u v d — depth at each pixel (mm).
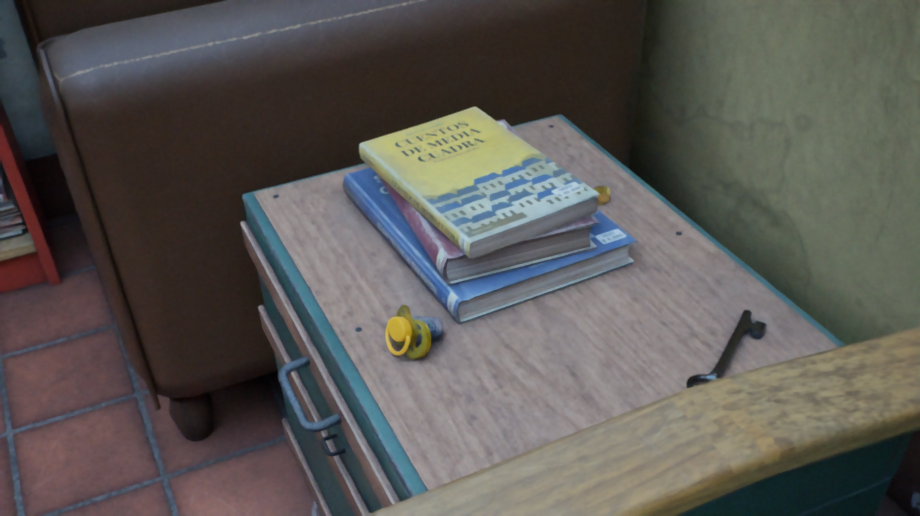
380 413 791
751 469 491
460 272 865
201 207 1116
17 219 1671
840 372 544
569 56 1189
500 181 903
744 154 1334
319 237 987
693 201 1483
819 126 1185
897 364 553
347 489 954
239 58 1033
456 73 1140
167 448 1401
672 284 897
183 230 1125
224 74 1033
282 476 1348
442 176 916
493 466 502
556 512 474
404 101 1136
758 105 1277
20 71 1708
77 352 1579
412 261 916
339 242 978
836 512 821
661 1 1403
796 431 502
